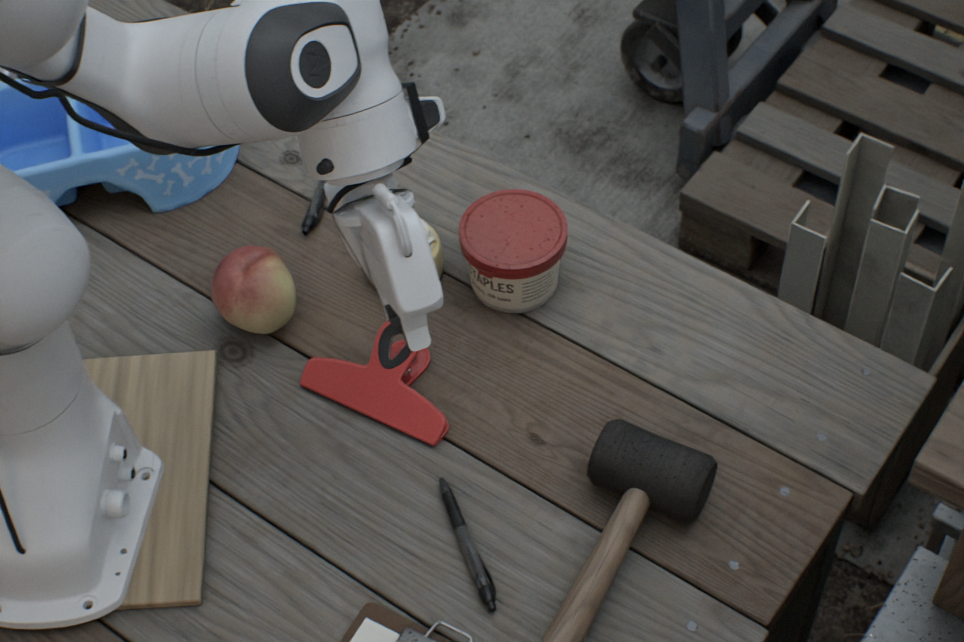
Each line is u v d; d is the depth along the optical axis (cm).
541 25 293.7
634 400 134.1
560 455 130.5
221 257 147.5
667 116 275.0
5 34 80.1
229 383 137.2
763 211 238.5
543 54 287.9
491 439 131.9
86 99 100.6
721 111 252.1
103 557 122.1
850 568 212.3
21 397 112.4
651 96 278.8
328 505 128.0
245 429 133.7
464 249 137.1
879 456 129.0
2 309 96.6
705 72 250.0
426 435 131.4
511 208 140.1
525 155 269.7
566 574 122.7
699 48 249.1
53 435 117.1
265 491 129.2
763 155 250.0
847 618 207.0
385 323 135.0
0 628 121.1
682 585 121.5
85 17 96.9
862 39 265.6
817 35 275.8
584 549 124.2
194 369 137.1
